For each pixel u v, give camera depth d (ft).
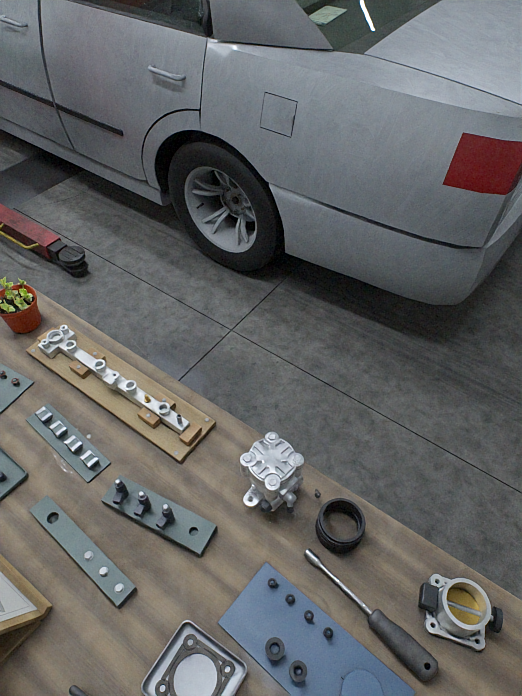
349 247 6.381
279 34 5.668
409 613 2.358
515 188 5.318
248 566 2.483
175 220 9.161
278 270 8.308
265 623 2.307
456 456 6.128
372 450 6.147
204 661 2.211
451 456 6.114
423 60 5.539
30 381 3.179
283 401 6.596
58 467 2.810
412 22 6.219
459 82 5.258
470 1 6.813
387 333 7.427
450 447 6.195
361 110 5.335
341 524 2.630
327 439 6.236
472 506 5.703
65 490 2.723
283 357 7.087
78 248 7.957
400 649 2.186
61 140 8.782
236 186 7.457
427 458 6.090
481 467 6.025
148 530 2.589
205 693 2.135
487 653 2.257
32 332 3.468
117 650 2.237
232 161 6.664
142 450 2.890
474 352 7.217
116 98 7.139
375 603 2.384
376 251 6.200
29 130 9.343
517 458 6.114
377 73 5.331
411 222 5.706
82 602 2.362
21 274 8.121
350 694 2.104
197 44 6.030
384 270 6.343
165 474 2.795
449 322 7.600
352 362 7.052
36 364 3.285
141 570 2.461
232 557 2.509
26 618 2.194
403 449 6.164
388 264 6.234
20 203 9.406
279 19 5.601
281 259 8.495
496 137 4.886
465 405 6.610
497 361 7.115
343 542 2.438
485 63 5.532
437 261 5.899
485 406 6.606
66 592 2.389
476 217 5.382
